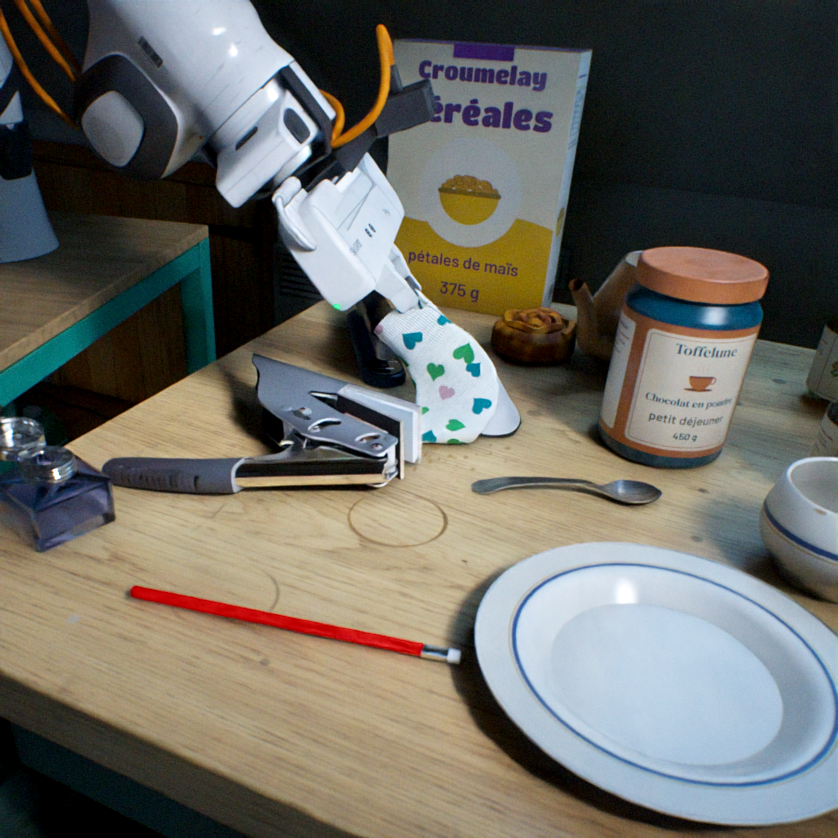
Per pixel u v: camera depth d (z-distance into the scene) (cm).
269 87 55.6
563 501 57.7
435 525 54.3
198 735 38.2
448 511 55.9
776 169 134.7
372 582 48.7
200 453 61.4
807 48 111.8
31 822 58.8
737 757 37.8
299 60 150.7
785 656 42.8
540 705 38.4
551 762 37.7
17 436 54.2
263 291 196.0
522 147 82.0
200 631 44.4
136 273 90.5
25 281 85.0
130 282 89.4
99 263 91.7
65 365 239.9
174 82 55.9
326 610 46.3
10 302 79.3
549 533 54.1
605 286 75.8
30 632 43.7
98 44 57.6
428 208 88.6
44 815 59.8
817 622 44.5
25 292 82.0
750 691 41.5
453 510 56.0
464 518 55.2
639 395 60.3
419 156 86.4
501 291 89.9
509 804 35.6
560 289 165.4
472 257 89.3
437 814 35.0
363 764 37.1
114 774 48.8
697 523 56.0
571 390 74.5
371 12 133.5
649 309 57.6
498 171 84.0
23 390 72.6
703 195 146.3
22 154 88.5
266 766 36.8
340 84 153.0
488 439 65.4
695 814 33.5
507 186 84.4
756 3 108.2
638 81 127.5
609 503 57.7
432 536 53.2
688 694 41.2
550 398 72.8
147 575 48.4
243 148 54.6
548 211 84.0
